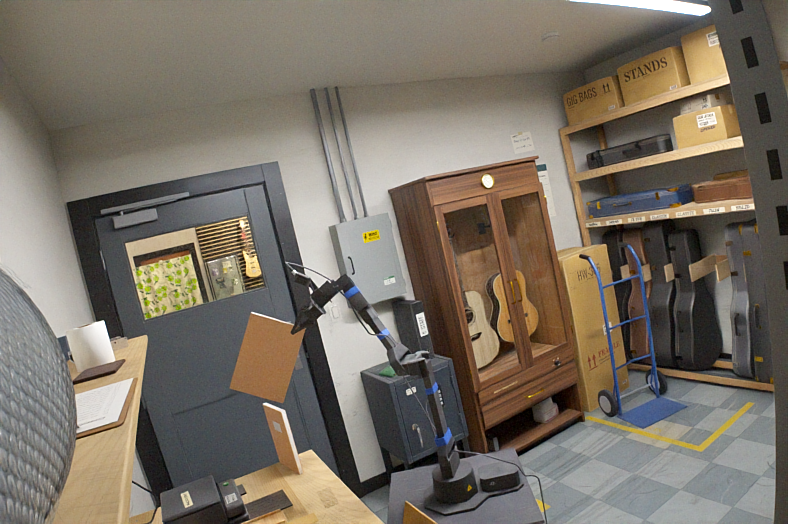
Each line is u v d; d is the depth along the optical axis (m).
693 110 3.009
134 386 0.814
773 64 0.273
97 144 2.471
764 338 2.842
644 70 3.141
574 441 3.125
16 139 1.554
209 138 2.742
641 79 3.183
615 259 3.923
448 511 1.347
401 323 3.112
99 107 2.277
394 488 1.559
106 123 2.492
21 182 1.523
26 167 1.648
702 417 2.932
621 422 3.194
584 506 2.432
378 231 3.058
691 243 3.341
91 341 1.118
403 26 2.300
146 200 2.543
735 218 3.268
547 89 3.910
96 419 0.643
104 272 2.465
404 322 3.076
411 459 2.777
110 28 1.571
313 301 1.407
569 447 3.068
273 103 2.912
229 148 2.792
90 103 2.187
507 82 3.722
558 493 2.612
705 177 3.401
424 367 1.382
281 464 1.757
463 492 1.373
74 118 2.308
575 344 3.437
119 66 1.899
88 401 0.765
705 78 2.776
